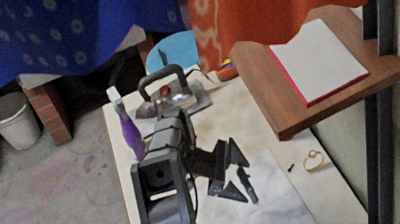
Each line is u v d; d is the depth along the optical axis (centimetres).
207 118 157.8
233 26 63.7
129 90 312.8
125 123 141.5
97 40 52.8
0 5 48.6
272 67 85.5
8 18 49.7
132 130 142.7
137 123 159.5
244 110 157.7
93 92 308.3
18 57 53.1
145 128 157.2
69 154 280.9
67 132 285.3
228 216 130.3
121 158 151.5
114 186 258.8
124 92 311.5
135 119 158.9
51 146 287.9
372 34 87.1
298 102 78.4
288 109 77.7
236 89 165.4
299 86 80.6
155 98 157.0
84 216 248.1
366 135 101.9
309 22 92.5
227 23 62.3
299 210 128.2
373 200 116.6
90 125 295.4
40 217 252.1
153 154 84.6
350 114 114.6
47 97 268.3
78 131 293.3
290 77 82.5
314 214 126.7
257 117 154.6
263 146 145.7
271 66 85.8
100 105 306.9
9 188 269.7
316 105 77.3
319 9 95.5
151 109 156.7
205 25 58.1
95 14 52.4
